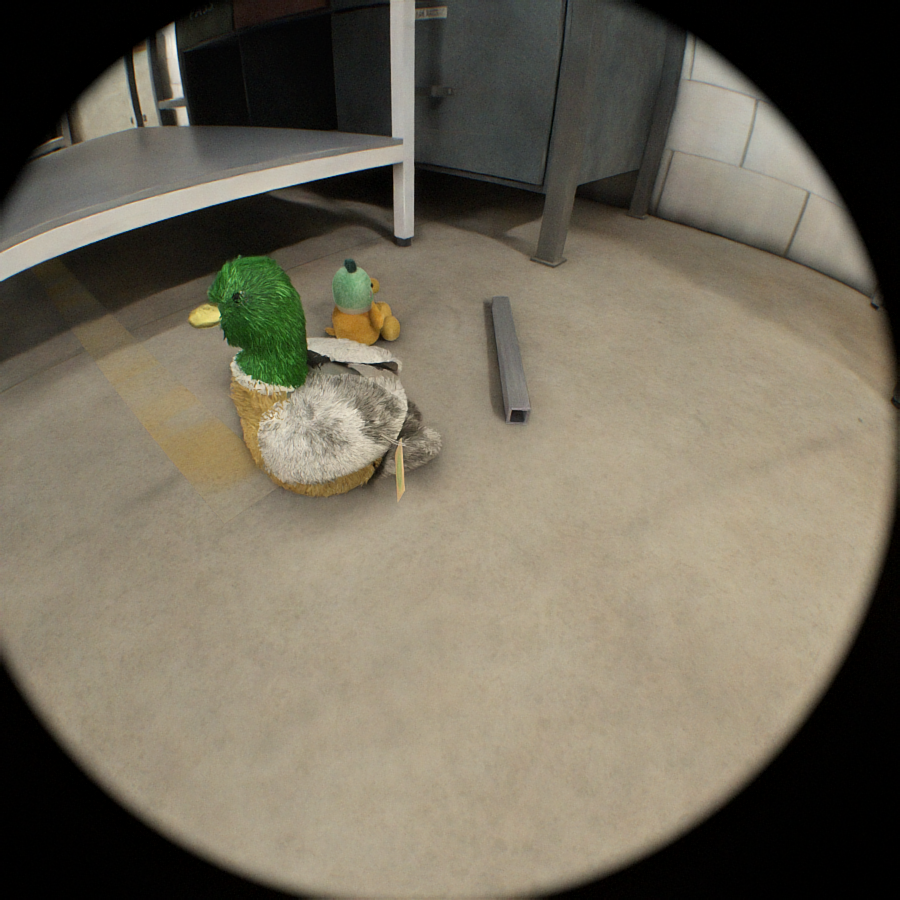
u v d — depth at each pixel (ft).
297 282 2.661
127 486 1.411
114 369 1.942
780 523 1.323
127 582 1.147
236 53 4.937
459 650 1.044
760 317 2.484
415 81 2.786
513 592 1.162
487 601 1.142
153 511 1.337
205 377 1.892
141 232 3.583
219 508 1.355
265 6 3.196
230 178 1.933
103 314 2.378
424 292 2.566
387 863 0.710
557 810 0.782
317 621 1.093
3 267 1.354
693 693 0.948
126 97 7.994
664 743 0.868
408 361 2.004
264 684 0.970
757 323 2.418
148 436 1.600
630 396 1.829
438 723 0.919
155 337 2.162
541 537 1.295
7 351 2.100
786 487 1.442
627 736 0.886
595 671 1.001
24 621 1.022
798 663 0.971
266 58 4.030
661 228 3.800
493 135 2.651
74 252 3.291
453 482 1.453
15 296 2.677
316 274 2.756
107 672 0.956
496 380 1.900
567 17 1.993
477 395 1.817
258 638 1.053
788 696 0.909
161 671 0.973
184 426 1.645
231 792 0.792
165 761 0.823
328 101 4.837
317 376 1.203
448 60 2.546
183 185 1.781
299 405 1.112
